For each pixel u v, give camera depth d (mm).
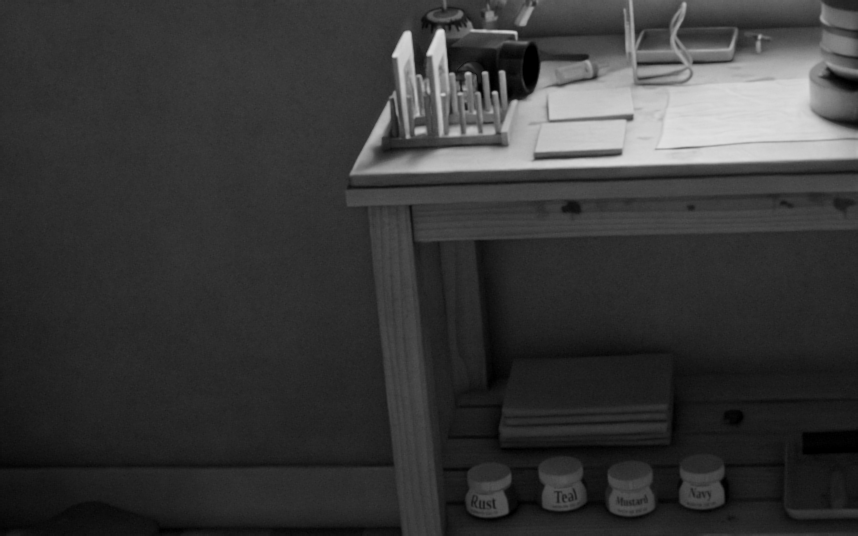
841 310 3785
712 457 3406
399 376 3277
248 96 3798
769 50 3501
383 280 3224
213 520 4100
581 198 3102
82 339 4018
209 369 4002
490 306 3877
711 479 3365
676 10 3392
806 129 3147
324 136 3805
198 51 3781
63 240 3950
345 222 3858
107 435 4084
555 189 3102
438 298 3886
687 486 3381
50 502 4138
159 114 3834
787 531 3303
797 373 3792
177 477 4078
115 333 4003
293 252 3893
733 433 3622
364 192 3145
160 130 3845
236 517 4091
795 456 3491
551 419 3591
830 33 3158
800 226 3112
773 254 3766
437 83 3201
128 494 4106
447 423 3973
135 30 3783
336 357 3956
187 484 4080
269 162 3837
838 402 3677
